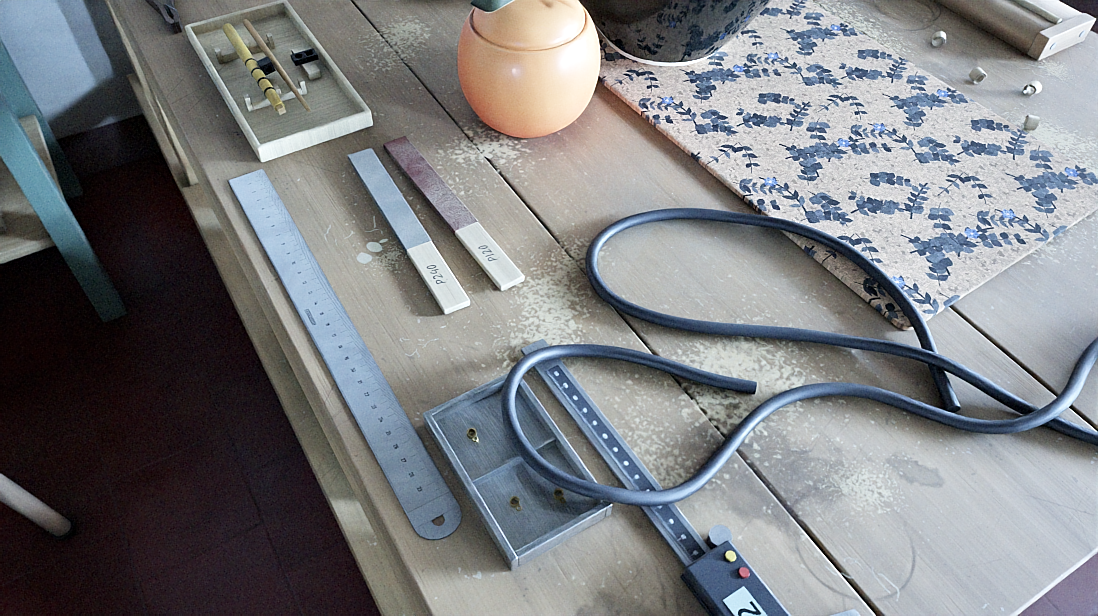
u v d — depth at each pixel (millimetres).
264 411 1479
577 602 401
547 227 571
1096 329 519
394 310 519
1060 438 466
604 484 443
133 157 1911
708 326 505
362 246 554
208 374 1529
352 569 1293
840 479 447
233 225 565
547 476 425
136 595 1261
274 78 670
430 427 451
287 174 600
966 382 491
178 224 1783
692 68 689
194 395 1499
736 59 699
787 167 609
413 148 613
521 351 498
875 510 436
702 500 437
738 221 569
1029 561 419
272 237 557
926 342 498
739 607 388
